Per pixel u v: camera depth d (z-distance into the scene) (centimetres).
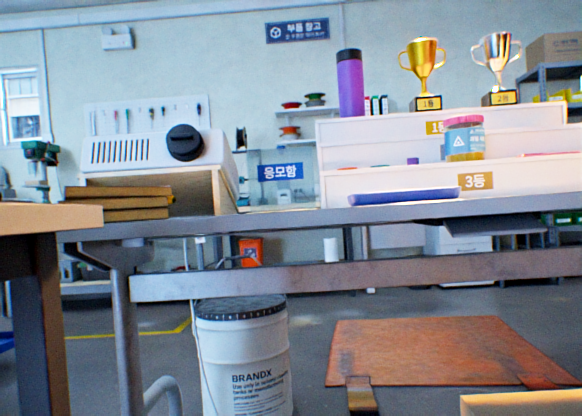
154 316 323.0
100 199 67.3
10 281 40.5
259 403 140.2
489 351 199.1
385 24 401.1
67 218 39.7
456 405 150.8
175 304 363.2
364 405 146.6
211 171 84.9
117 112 409.2
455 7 398.6
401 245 389.8
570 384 159.6
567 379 163.6
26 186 371.3
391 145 97.4
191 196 96.1
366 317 278.5
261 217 62.3
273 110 406.6
